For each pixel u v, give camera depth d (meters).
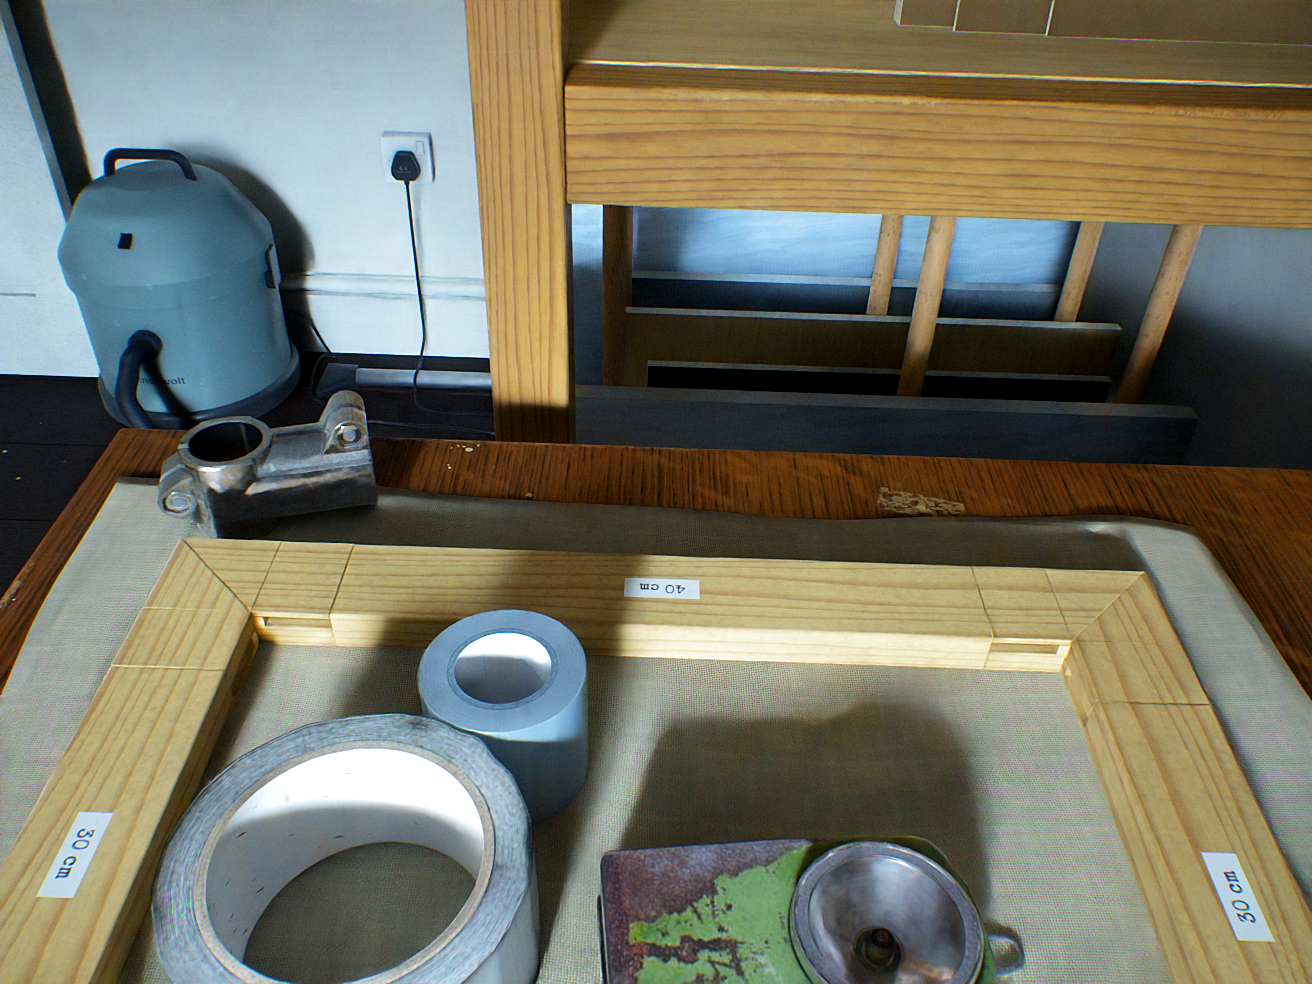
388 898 0.355
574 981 0.334
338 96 1.983
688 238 1.103
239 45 1.933
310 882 0.358
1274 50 0.602
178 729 0.383
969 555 0.493
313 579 0.444
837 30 0.611
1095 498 0.530
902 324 0.991
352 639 0.437
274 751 0.338
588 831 0.376
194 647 0.414
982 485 0.536
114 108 2.007
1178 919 0.336
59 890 0.334
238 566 0.449
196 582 0.441
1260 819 0.365
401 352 2.284
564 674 0.365
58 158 2.067
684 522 0.507
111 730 0.382
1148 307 0.815
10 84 1.823
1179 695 0.407
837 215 1.086
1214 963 0.325
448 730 0.346
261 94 1.984
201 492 0.471
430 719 0.349
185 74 1.966
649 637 0.433
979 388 1.013
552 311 0.597
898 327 0.992
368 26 1.908
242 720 0.410
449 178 2.072
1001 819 0.383
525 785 0.363
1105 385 1.009
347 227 2.138
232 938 0.325
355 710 0.415
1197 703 0.404
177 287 1.802
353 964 0.337
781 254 1.110
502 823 0.319
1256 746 0.411
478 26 0.507
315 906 0.352
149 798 0.361
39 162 1.904
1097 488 0.536
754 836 0.376
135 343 1.822
